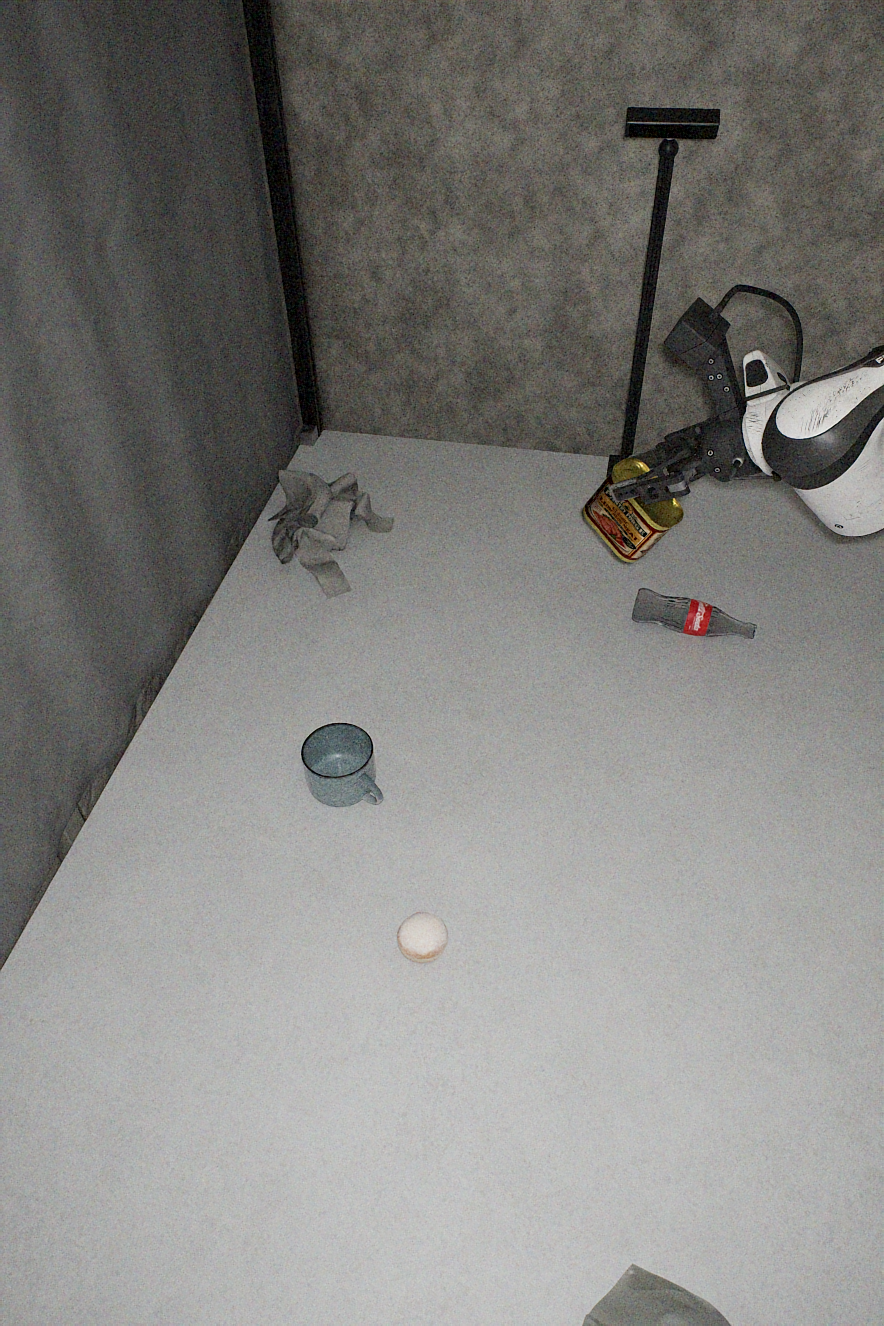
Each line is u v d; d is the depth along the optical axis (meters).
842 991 0.996
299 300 1.594
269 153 1.434
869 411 0.828
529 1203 0.861
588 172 1.624
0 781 1.001
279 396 1.651
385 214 1.745
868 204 1.571
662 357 1.829
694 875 1.099
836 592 1.441
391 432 2.076
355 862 1.121
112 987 1.017
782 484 1.643
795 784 1.188
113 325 1.122
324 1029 0.980
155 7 1.123
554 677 1.328
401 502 1.631
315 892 1.094
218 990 1.012
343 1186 0.875
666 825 1.149
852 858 1.110
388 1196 0.868
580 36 1.488
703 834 1.138
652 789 1.187
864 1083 0.930
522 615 1.421
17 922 1.060
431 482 1.671
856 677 1.315
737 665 1.337
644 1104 0.920
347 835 1.149
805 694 1.295
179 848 1.141
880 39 1.413
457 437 2.050
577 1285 0.816
